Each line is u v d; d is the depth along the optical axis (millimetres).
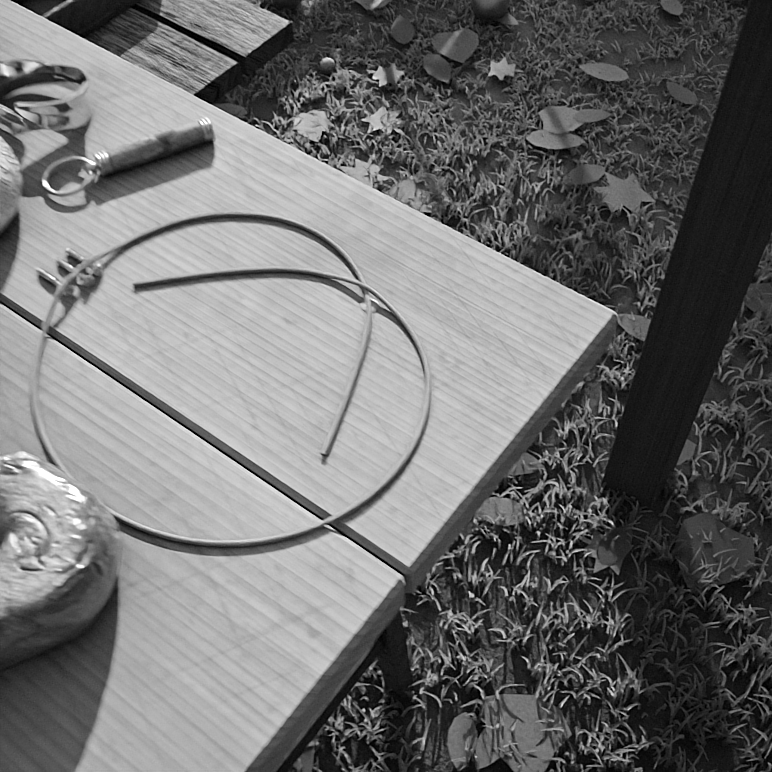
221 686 439
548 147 1755
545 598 1274
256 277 581
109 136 655
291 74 1877
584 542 1297
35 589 424
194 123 642
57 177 633
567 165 1750
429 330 555
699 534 1299
